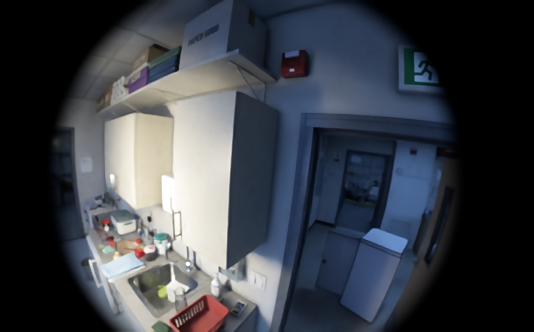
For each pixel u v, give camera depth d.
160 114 1.486
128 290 0.996
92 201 2.474
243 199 0.730
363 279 1.781
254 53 0.755
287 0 0.666
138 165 1.183
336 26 0.645
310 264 2.914
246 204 0.755
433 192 3.114
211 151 0.676
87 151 2.611
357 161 7.321
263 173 0.835
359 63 0.625
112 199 2.765
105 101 1.688
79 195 2.576
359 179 6.960
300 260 0.956
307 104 0.775
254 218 0.833
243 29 0.663
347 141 4.151
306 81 0.763
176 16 0.795
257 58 0.780
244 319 0.945
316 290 2.280
